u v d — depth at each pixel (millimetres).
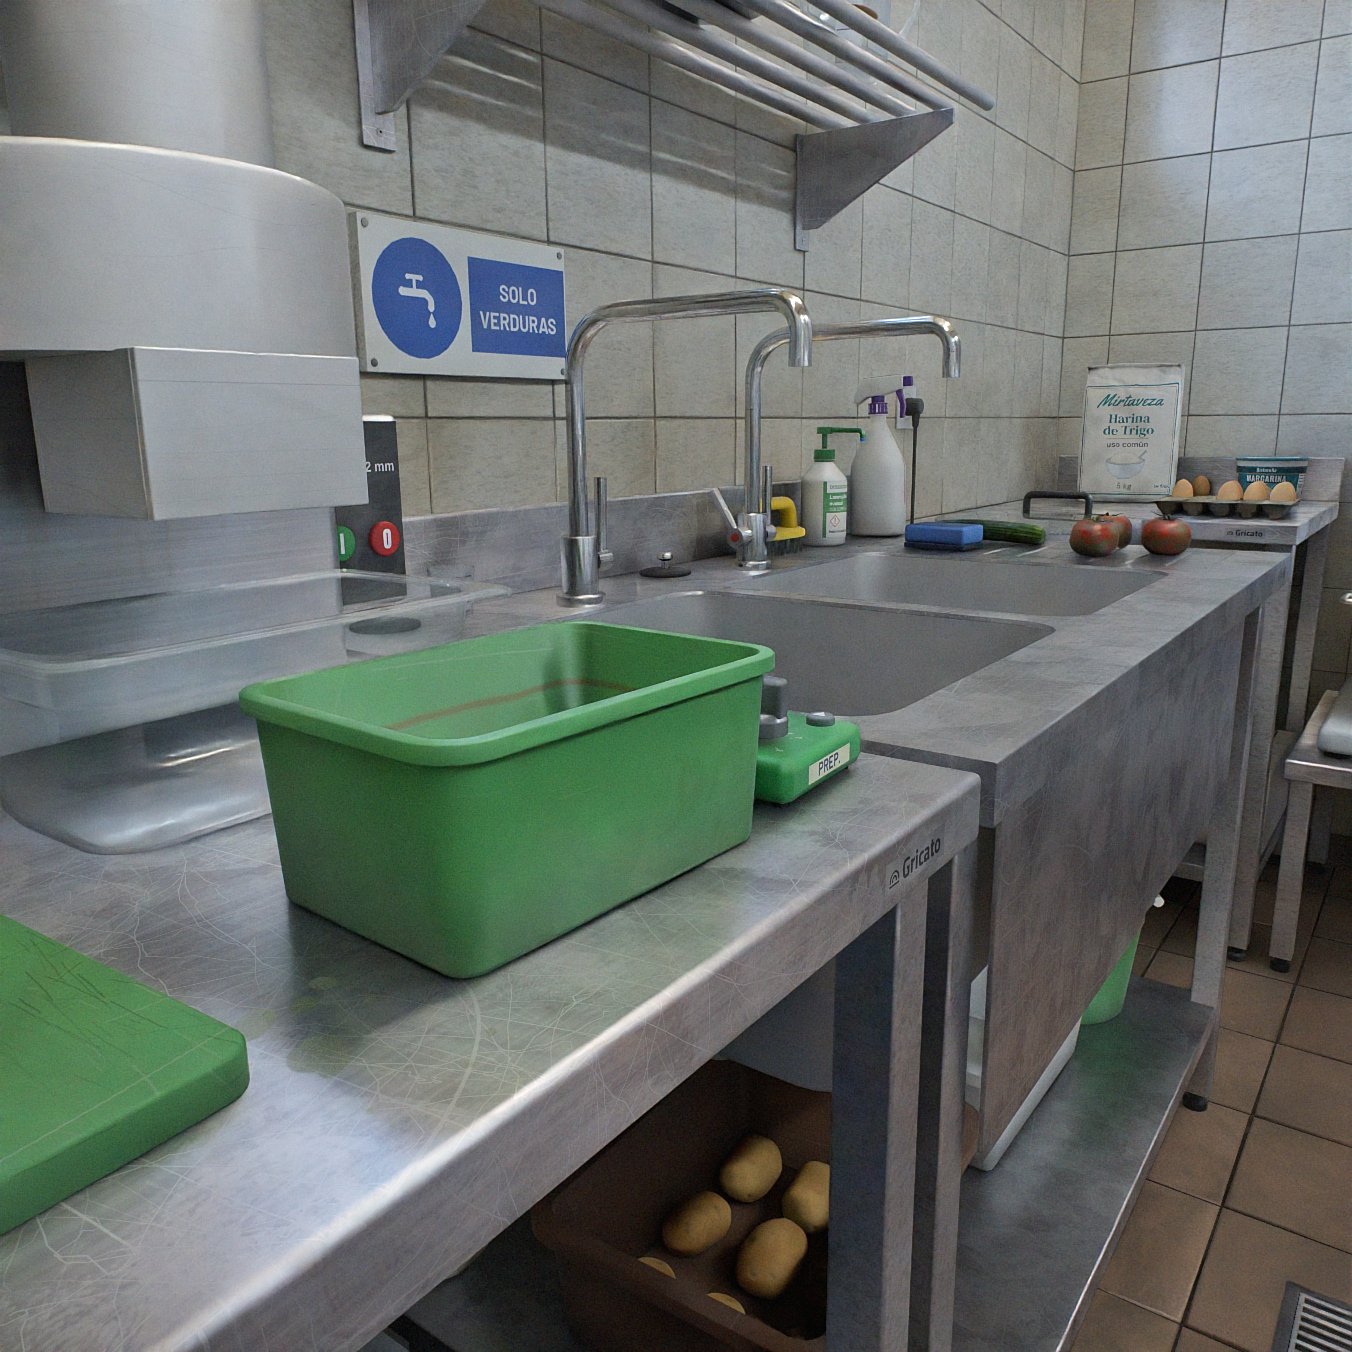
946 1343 759
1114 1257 1445
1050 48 2512
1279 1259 1437
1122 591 1431
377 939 403
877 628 1149
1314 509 2308
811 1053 784
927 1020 687
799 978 448
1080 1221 1246
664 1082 373
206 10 496
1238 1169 1612
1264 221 2529
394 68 1031
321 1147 293
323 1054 337
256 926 424
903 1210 655
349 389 564
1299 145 2463
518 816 378
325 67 1016
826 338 1327
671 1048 374
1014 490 2681
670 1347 1002
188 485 500
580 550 1151
